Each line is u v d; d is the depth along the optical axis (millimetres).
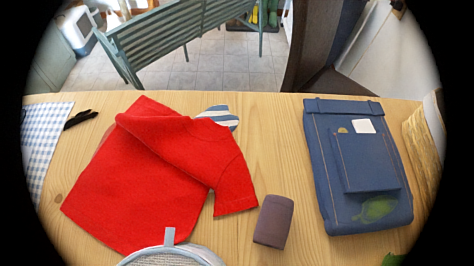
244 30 2069
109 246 299
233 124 432
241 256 307
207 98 470
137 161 379
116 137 398
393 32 993
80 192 341
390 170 337
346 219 306
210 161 368
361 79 1342
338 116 412
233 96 476
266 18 2051
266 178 376
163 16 954
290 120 445
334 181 339
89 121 427
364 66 1301
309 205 352
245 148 406
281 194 361
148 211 331
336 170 350
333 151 367
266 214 302
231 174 370
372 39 1114
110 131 412
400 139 429
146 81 1680
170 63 1801
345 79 1103
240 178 369
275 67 1815
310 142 393
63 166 369
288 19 1963
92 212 325
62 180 354
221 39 2005
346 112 414
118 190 348
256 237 291
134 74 1055
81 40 1685
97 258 290
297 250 313
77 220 315
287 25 1991
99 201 335
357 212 312
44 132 407
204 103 462
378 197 325
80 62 1807
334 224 304
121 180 357
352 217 308
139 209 330
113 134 402
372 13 1160
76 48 1717
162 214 332
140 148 391
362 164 342
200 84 1678
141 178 362
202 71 1758
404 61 935
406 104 488
